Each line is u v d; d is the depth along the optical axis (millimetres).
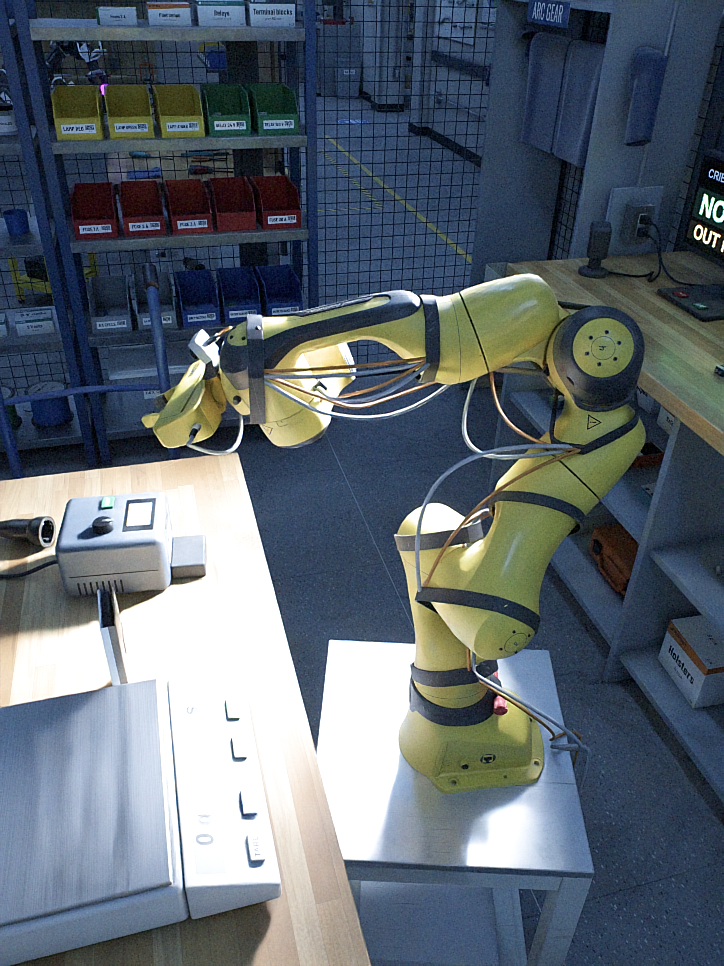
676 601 2149
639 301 2204
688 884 1783
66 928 752
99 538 1172
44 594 1221
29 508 1406
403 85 10325
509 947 1451
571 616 2502
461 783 1142
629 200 2452
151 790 848
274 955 790
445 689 1075
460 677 1049
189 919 818
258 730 1018
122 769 869
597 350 884
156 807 831
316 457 3252
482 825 1098
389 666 1339
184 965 781
